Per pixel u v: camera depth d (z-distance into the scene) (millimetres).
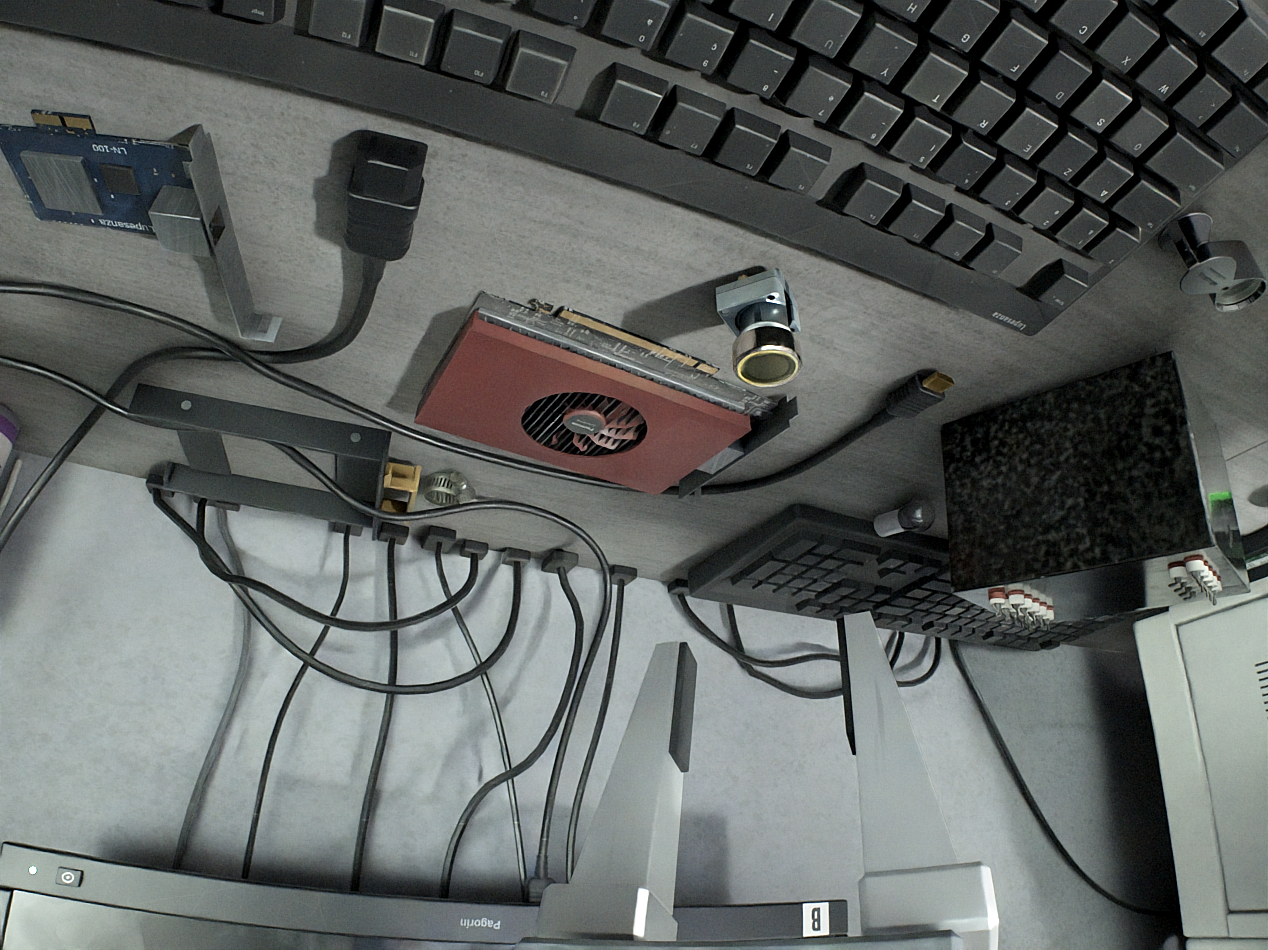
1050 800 718
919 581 575
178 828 437
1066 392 344
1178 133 196
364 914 377
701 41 187
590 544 543
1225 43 169
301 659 474
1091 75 188
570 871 500
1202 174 207
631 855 143
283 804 470
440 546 566
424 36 186
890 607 611
